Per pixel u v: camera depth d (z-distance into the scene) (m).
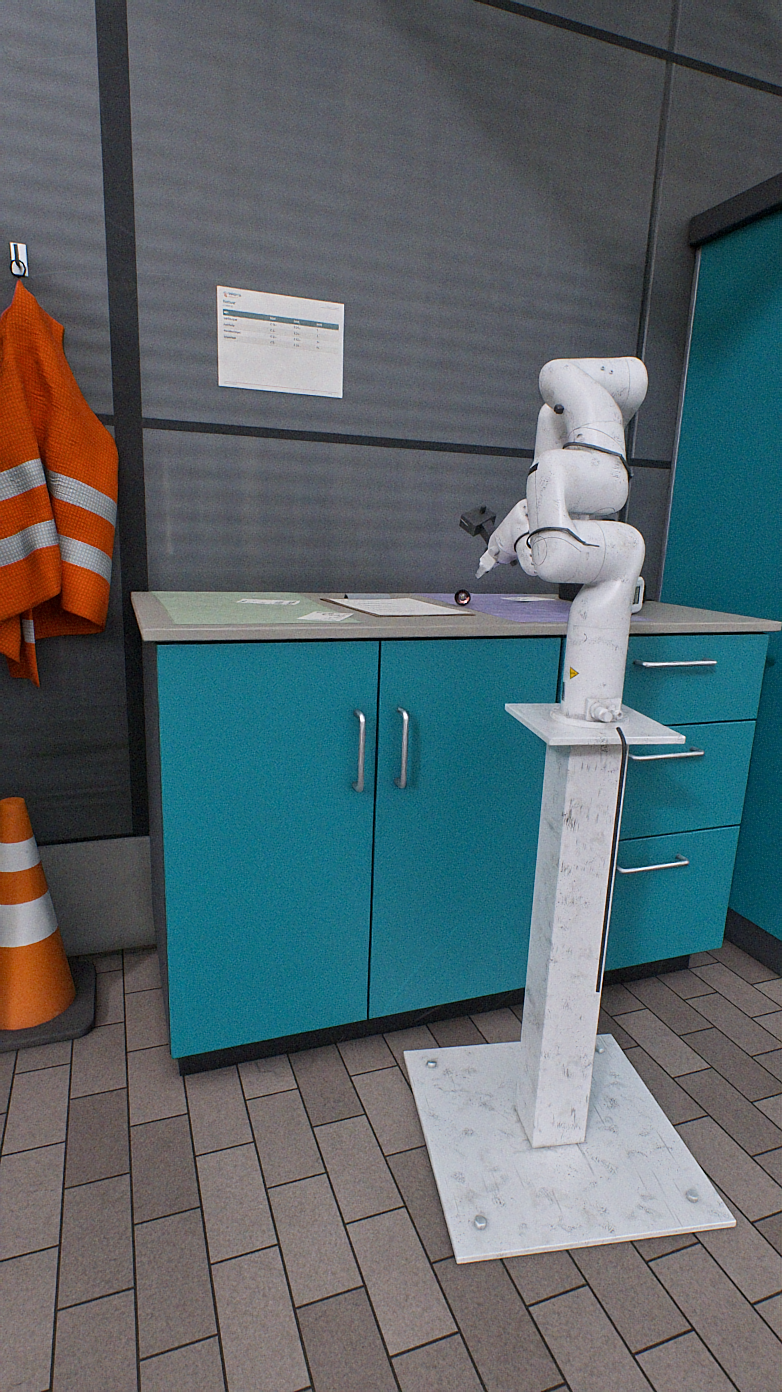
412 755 1.453
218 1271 1.134
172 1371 0.999
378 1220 1.227
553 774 1.260
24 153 1.528
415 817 1.487
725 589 2.059
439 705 1.449
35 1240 1.170
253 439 1.808
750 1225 1.245
